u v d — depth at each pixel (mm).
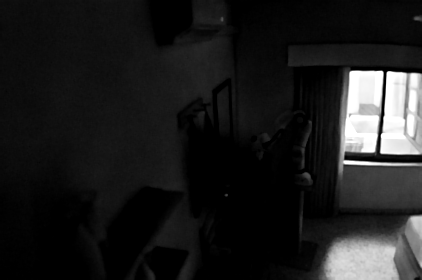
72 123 916
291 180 2863
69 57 892
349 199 3693
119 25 1154
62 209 791
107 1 1068
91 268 809
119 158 1179
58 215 858
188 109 1909
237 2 3313
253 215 2604
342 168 3510
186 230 1985
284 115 2669
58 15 830
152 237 1059
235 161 2930
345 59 3052
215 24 1836
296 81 3316
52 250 824
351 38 3118
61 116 869
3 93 660
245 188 2837
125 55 1204
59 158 864
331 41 3186
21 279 694
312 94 3290
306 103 3346
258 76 3518
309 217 3738
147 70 1391
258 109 3645
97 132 1040
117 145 1163
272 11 3253
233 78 3500
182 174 1883
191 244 2097
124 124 1208
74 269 906
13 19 666
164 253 1422
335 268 2852
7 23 649
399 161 3431
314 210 3715
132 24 1249
